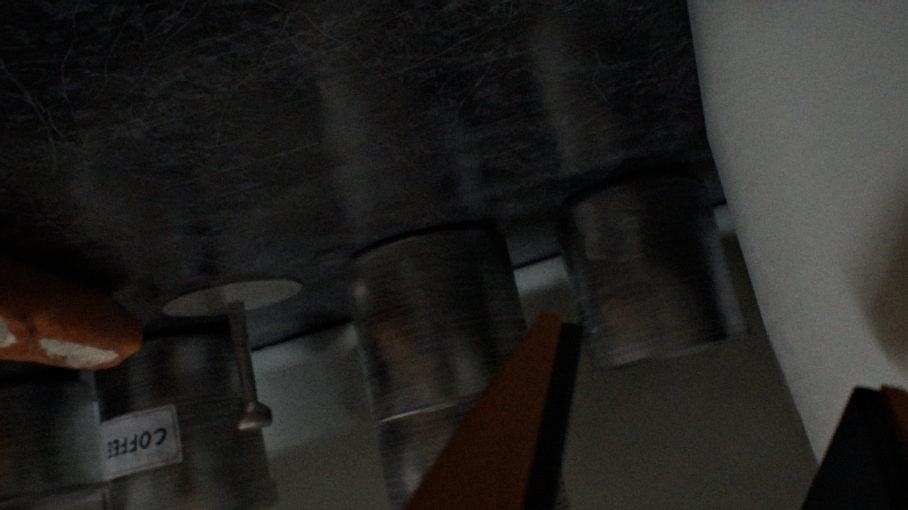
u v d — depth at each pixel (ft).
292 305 1.425
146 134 0.648
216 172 0.757
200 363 1.376
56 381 1.519
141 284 1.073
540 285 1.527
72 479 1.489
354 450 1.665
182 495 1.309
